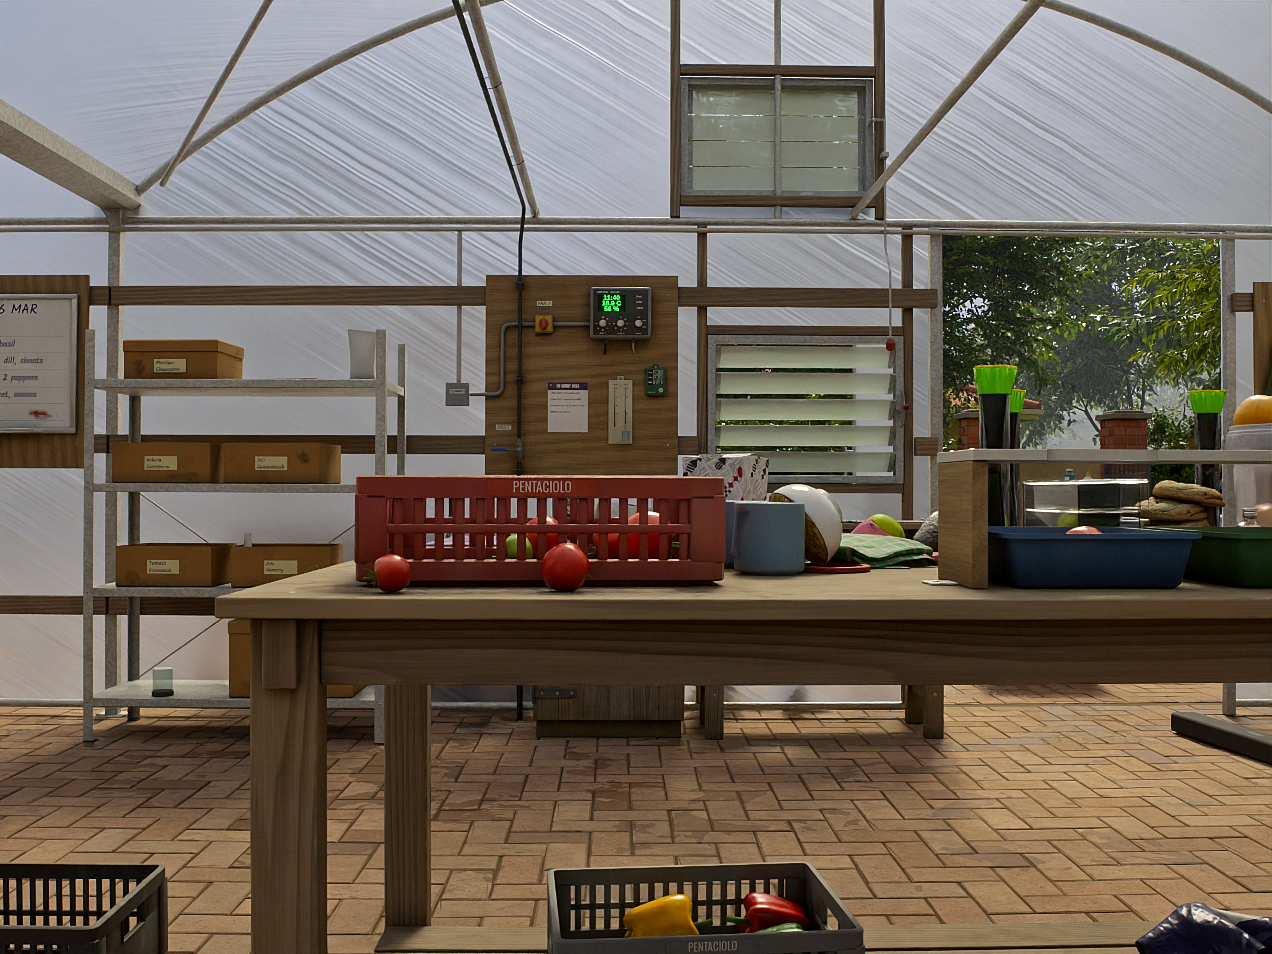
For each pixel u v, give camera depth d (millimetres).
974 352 17678
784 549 1489
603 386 4857
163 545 4702
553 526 1310
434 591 1252
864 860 3020
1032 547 1285
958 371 17780
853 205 4936
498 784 3794
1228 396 4950
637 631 1217
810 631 1220
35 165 4221
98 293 4847
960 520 1339
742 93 5030
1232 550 1307
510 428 4850
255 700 1200
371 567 1293
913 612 1183
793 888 1833
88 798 3567
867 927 1889
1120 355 34116
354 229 4881
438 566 1299
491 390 4851
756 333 4924
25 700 4873
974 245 17420
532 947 1804
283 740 1200
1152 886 2804
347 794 3655
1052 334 33685
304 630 1201
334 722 4783
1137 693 5496
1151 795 3645
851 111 5036
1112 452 1293
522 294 4857
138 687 4604
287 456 4430
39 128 4042
